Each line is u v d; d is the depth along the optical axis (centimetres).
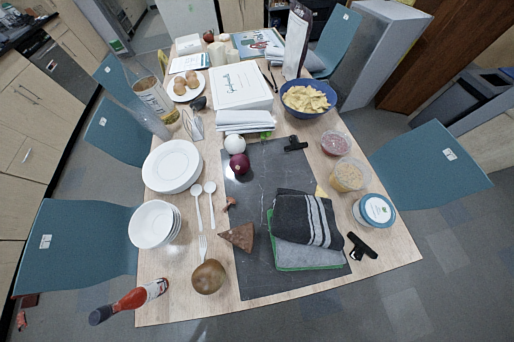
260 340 82.6
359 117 156.9
